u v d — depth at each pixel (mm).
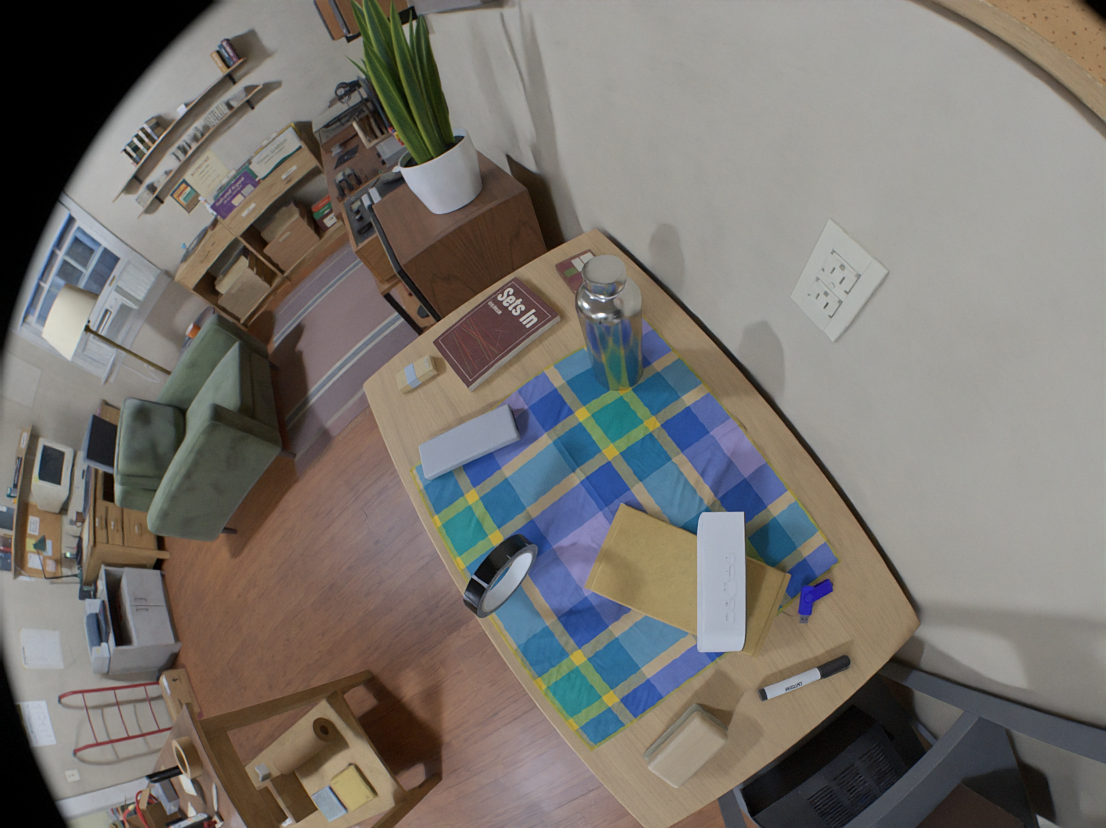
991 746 337
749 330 462
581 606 465
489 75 398
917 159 139
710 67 184
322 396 1404
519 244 665
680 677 450
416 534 1300
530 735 1180
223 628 1203
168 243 660
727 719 441
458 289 667
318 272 1565
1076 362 129
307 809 812
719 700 446
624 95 279
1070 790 221
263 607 1234
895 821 326
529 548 414
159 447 754
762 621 453
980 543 302
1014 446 213
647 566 465
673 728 430
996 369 195
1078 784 205
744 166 263
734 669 452
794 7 92
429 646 1230
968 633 384
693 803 419
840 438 440
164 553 1214
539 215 795
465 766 1150
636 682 449
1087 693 194
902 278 223
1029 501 220
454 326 521
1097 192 52
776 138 211
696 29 152
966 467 276
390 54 200
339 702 958
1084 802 187
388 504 1319
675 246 459
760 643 452
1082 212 69
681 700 446
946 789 330
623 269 315
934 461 312
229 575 1255
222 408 858
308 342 1466
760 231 316
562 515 480
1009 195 105
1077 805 202
